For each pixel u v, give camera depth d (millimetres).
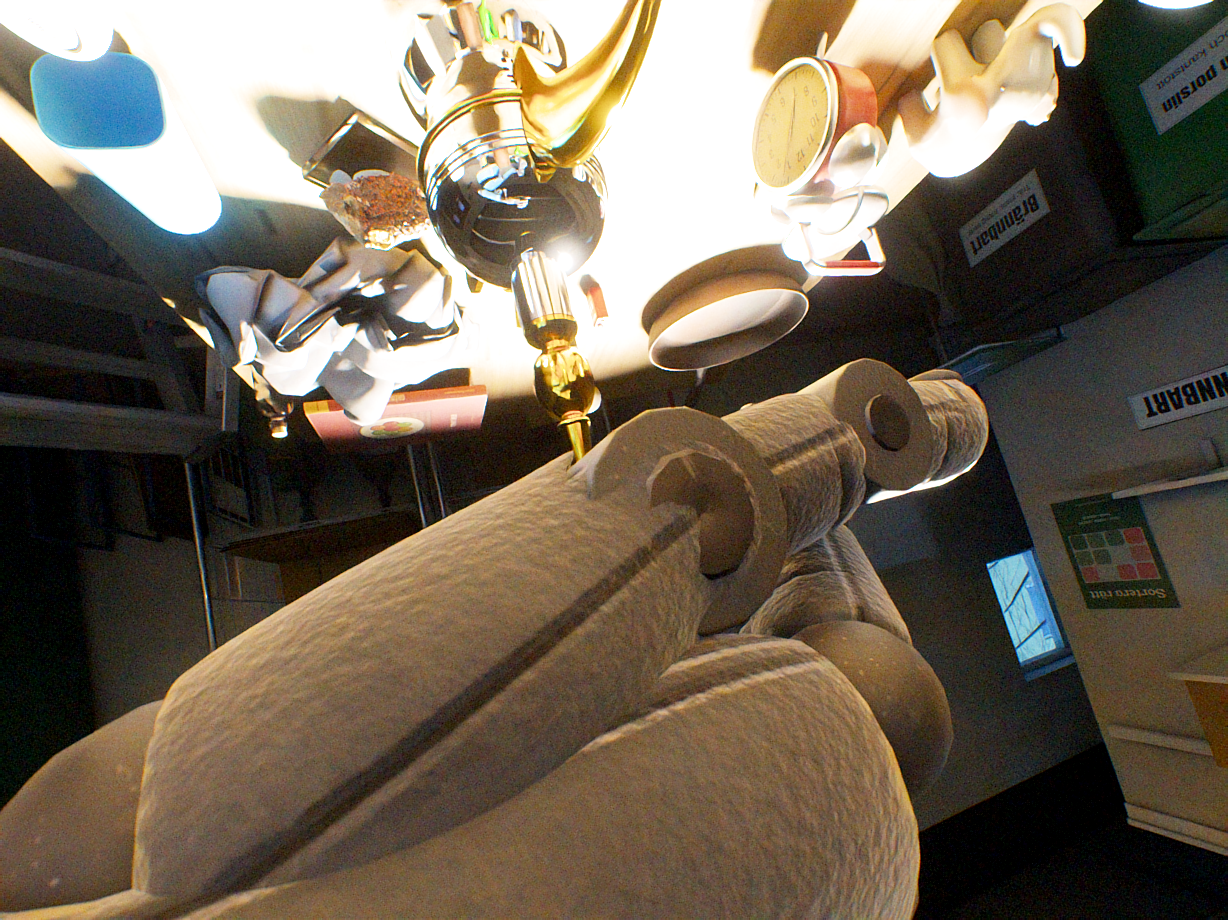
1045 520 2195
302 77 372
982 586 3570
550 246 298
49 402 950
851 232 616
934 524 3570
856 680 52
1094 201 1362
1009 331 1733
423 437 1002
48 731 1985
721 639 51
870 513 3456
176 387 1284
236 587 2470
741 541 53
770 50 442
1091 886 2958
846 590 65
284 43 349
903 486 70
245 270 517
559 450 2589
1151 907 2726
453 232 291
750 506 54
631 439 51
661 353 945
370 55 369
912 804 3124
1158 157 1224
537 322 292
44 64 321
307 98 387
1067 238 1412
